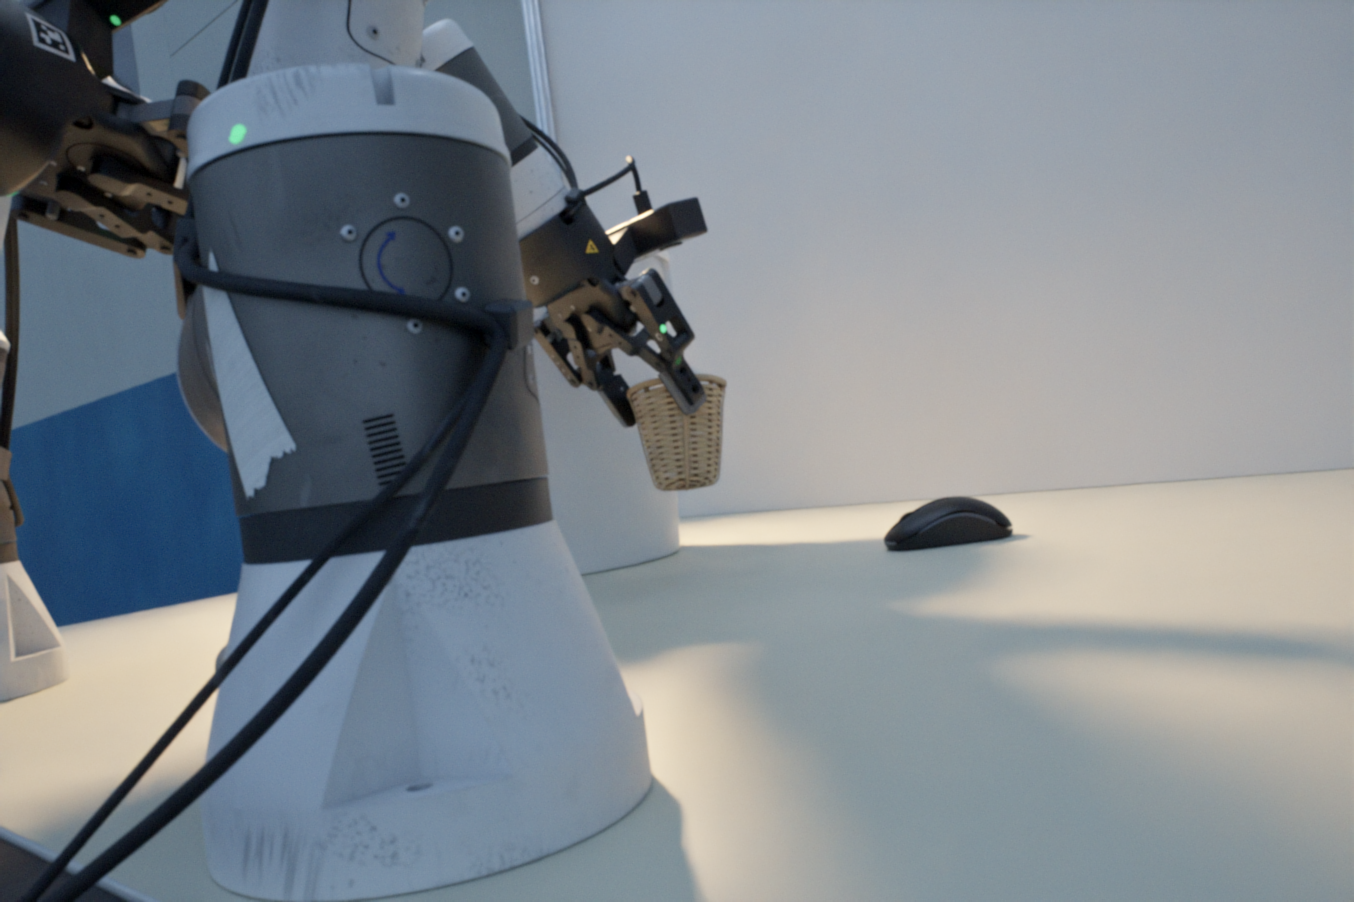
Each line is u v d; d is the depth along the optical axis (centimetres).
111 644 86.8
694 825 27.7
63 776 42.5
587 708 28.5
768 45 134.6
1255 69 98.8
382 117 27.4
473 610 27.5
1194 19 101.8
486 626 27.5
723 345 144.4
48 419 352.0
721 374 145.1
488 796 26.1
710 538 112.1
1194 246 103.8
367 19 40.7
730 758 33.1
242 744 23.6
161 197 47.1
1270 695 32.3
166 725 50.1
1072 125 110.4
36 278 346.3
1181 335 105.4
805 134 132.3
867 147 126.7
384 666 26.8
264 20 40.9
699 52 142.1
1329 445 97.8
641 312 71.8
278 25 40.4
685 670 47.1
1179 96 103.3
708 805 29.1
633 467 94.4
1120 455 110.5
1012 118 114.6
